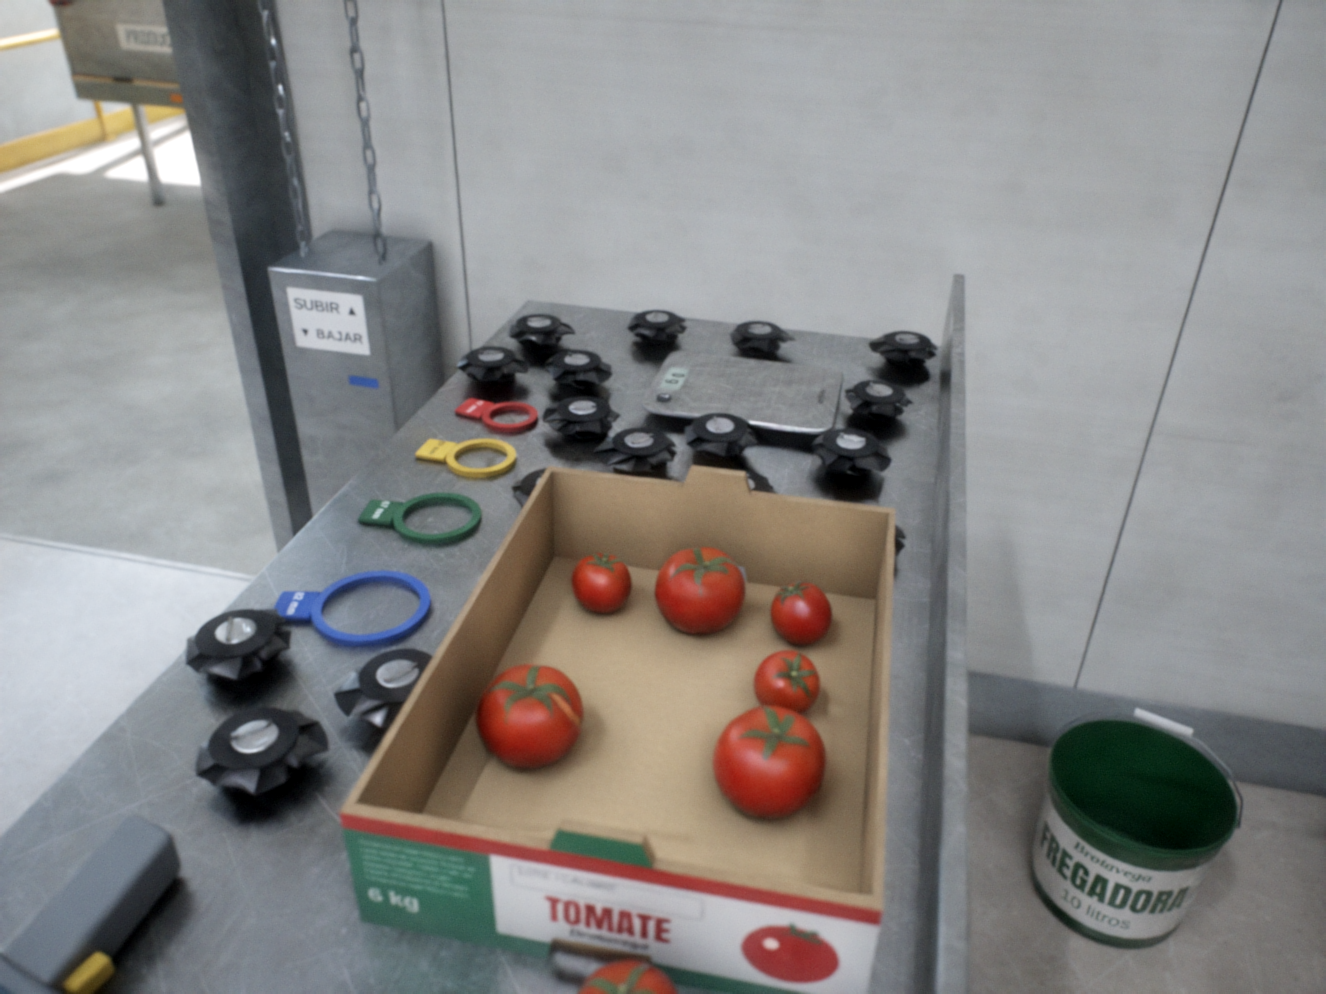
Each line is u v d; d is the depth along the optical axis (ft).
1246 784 6.462
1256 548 5.700
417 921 2.065
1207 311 5.137
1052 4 4.634
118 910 1.996
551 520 3.081
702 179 5.378
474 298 6.026
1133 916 5.291
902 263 5.359
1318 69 4.531
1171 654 6.155
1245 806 6.311
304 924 2.095
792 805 2.251
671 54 5.105
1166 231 4.996
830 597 3.025
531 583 2.954
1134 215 4.992
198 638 2.682
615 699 2.642
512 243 5.799
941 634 2.502
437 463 3.656
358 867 2.014
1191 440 5.480
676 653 2.799
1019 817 6.193
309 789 2.392
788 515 2.933
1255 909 5.695
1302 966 5.410
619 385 4.220
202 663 2.667
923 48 4.839
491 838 1.897
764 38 4.973
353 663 2.760
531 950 2.040
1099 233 5.069
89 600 7.731
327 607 2.958
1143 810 5.895
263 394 6.208
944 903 1.783
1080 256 5.142
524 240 5.774
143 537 8.454
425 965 2.025
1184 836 5.694
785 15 4.902
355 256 5.641
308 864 2.217
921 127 5.011
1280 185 4.788
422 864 1.970
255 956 2.034
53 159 18.017
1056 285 5.239
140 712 2.589
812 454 3.775
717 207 5.433
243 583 7.949
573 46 5.193
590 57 5.201
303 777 2.422
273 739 2.382
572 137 5.423
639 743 2.515
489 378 4.129
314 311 5.537
